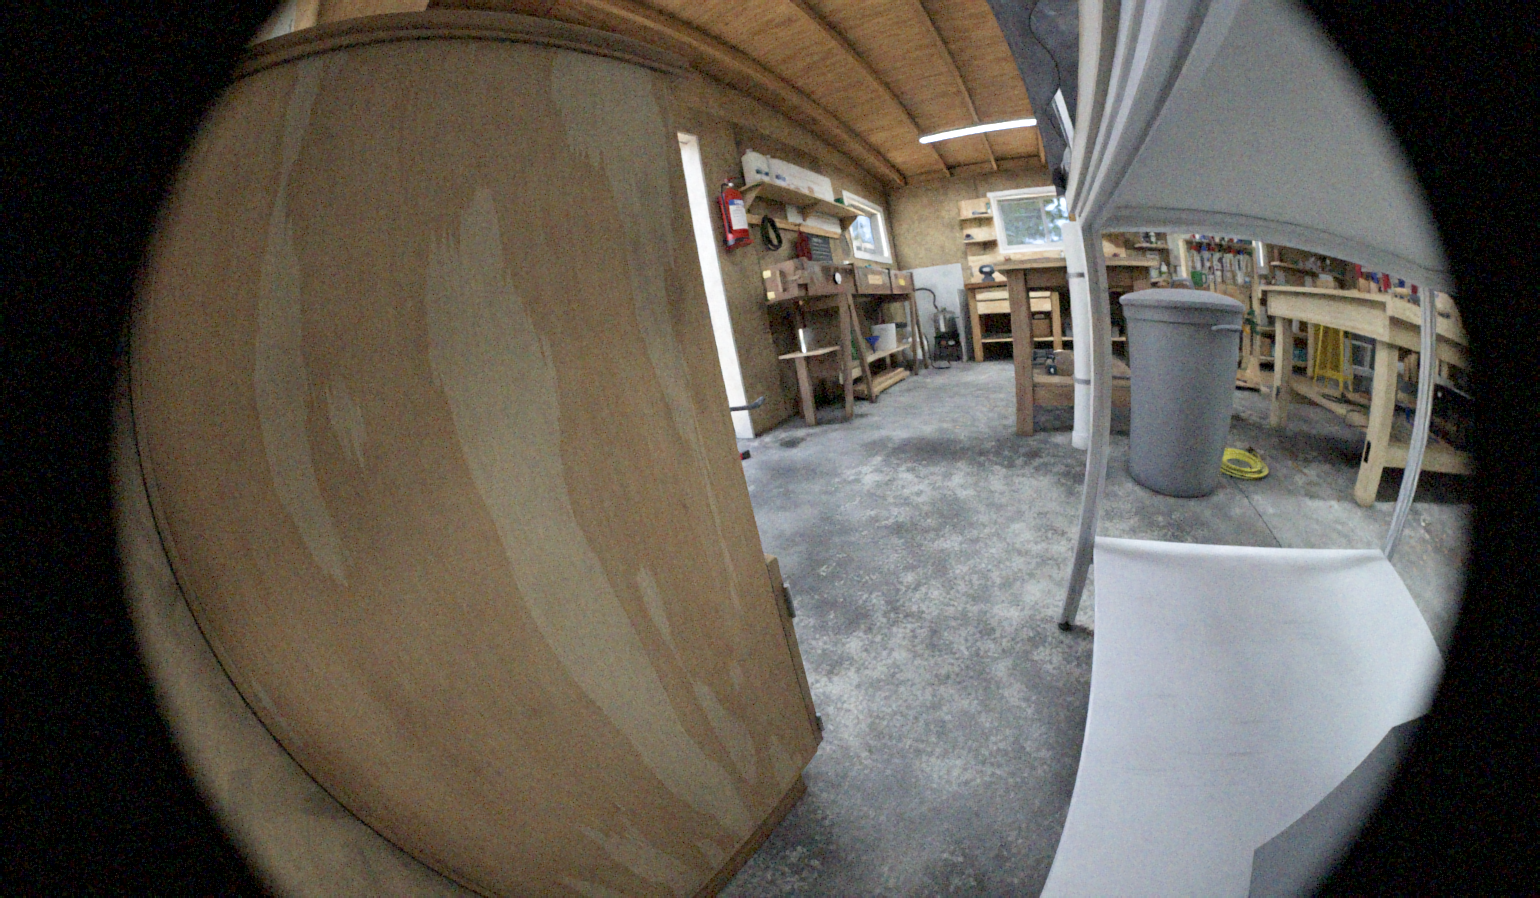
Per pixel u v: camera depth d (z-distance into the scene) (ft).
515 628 0.589
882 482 5.217
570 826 0.590
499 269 0.534
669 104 0.759
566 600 0.686
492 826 0.429
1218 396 2.461
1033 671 1.984
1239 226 0.829
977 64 5.756
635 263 0.777
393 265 0.366
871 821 1.368
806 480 5.763
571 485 0.702
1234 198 0.654
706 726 1.005
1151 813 0.520
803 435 8.036
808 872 1.141
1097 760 0.817
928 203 13.590
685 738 0.935
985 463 5.130
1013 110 7.611
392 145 0.282
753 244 8.121
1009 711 1.777
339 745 0.223
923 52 5.616
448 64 0.287
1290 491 2.150
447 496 0.497
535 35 0.394
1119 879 0.377
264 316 0.175
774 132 8.355
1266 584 0.993
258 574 0.176
